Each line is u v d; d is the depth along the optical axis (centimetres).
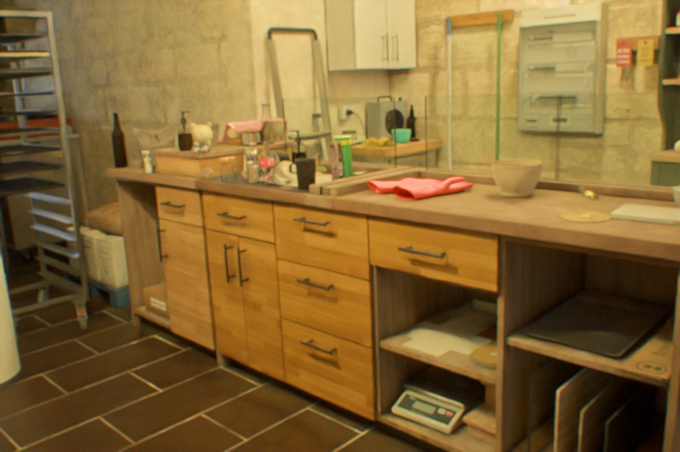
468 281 187.5
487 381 193.3
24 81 559.1
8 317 289.8
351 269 221.3
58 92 325.7
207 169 274.5
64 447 234.2
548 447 195.4
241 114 360.0
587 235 156.6
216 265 280.8
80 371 298.6
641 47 306.8
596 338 181.1
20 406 266.7
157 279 361.2
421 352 212.1
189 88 392.3
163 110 418.5
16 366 294.6
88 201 526.8
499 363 187.7
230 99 365.6
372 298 218.9
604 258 217.8
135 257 349.4
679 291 147.9
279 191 236.6
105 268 387.3
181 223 295.8
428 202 202.2
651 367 159.3
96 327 354.2
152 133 321.4
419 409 223.2
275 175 254.7
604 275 219.0
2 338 284.8
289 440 233.4
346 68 373.0
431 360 207.5
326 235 226.9
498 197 205.4
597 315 198.2
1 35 314.8
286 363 258.4
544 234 164.7
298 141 287.7
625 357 169.5
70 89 510.9
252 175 252.8
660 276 205.7
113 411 259.8
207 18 365.5
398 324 229.5
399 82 421.0
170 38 395.9
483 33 370.7
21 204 483.8
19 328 357.3
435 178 246.2
